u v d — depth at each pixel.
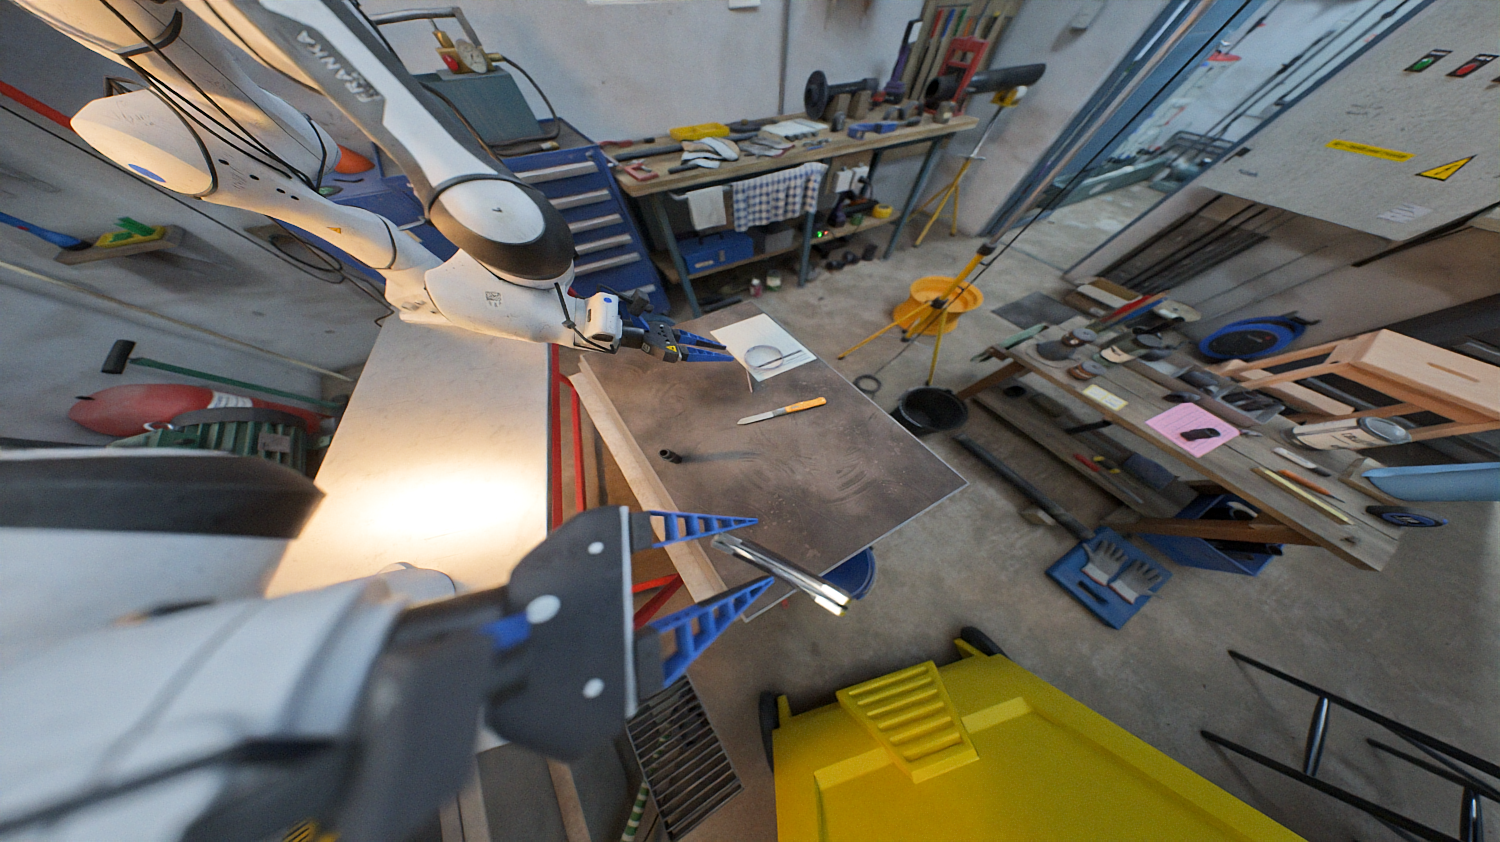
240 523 0.120
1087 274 1.962
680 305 1.901
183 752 0.056
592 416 0.523
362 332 1.487
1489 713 0.902
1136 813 0.432
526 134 0.962
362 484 0.459
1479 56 0.855
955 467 1.319
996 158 1.967
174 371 1.047
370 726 0.059
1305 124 1.086
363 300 1.372
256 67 0.803
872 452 0.458
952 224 2.294
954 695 0.710
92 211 0.878
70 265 0.870
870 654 0.970
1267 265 1.433
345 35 0.177
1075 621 1.020
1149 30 1.345
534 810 0.746
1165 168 2.855
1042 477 1.296
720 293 1.876
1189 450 0.830
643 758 0.846
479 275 0.296
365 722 0.061
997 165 1.984
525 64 0.997
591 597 0.130
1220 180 1.282
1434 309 1.202
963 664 0.843
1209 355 1.621
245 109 0.346
